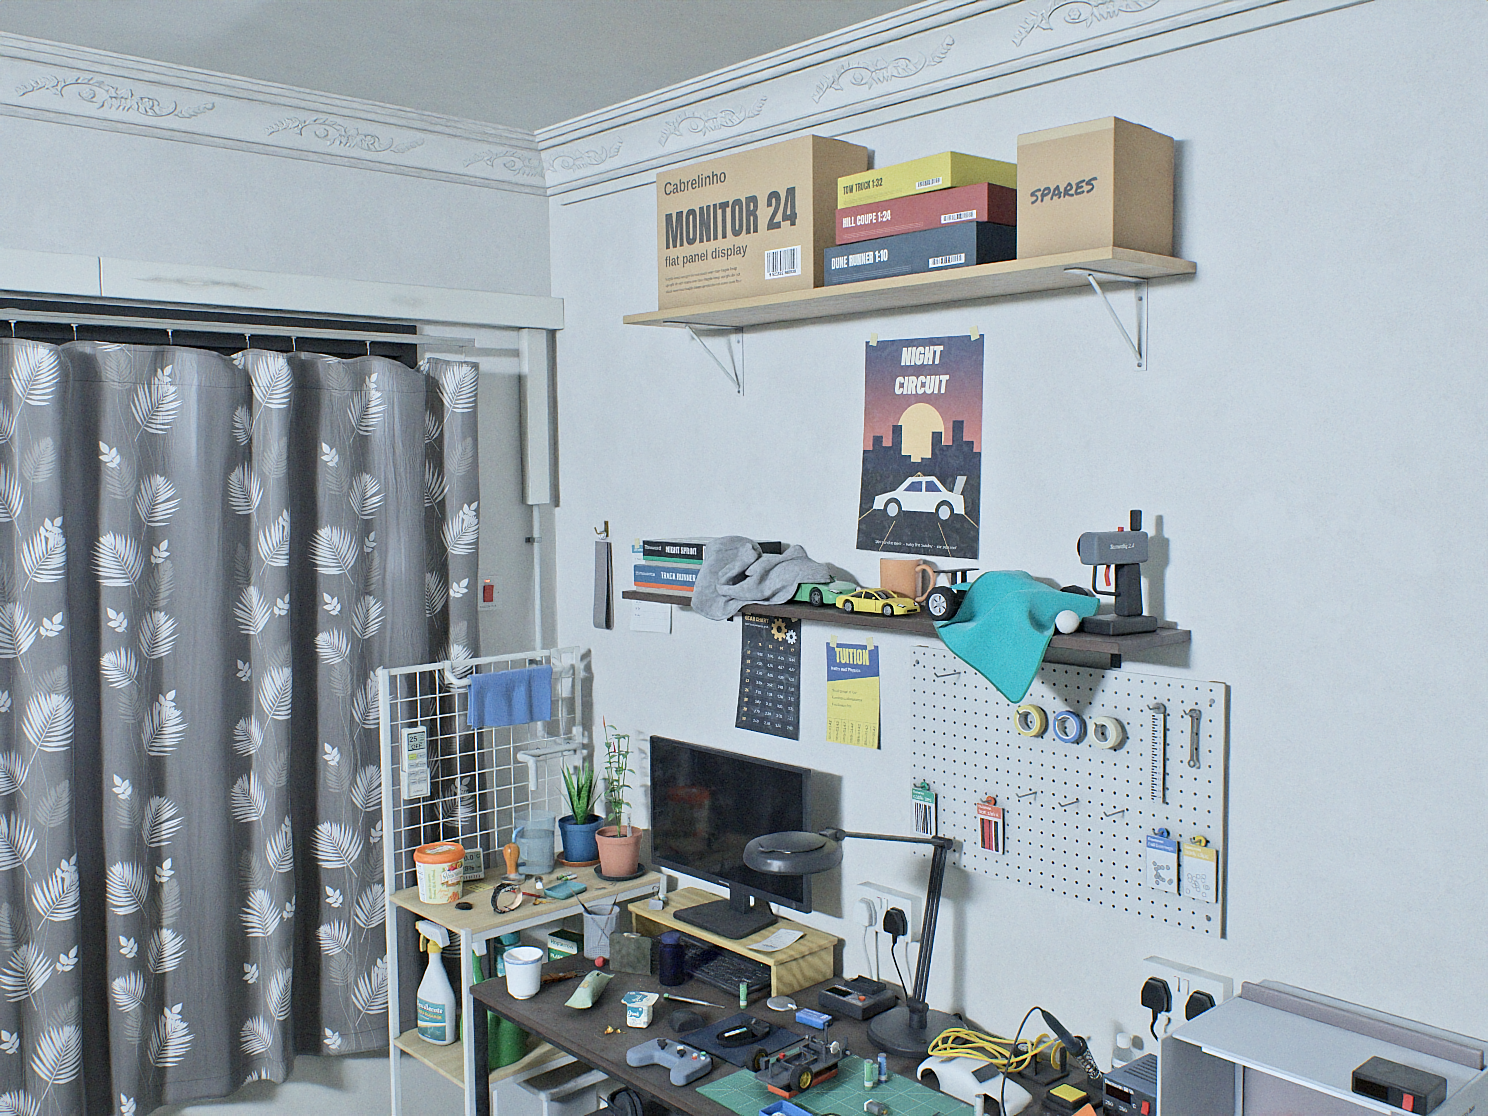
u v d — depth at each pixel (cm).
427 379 319.5
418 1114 336.2
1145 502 227.0
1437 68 189.3
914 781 265.6
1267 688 213.0
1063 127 208.6
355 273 314.1
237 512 289.6
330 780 306.7
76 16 243.3
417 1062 335.3
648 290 321.4
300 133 299.8
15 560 261.9
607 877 317.0
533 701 327.3
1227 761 218.8
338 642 304.5
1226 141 212.8
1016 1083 234.1
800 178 256.2
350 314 308.3
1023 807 246.6
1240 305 212.6
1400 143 193.5
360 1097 325.2
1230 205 212.9
